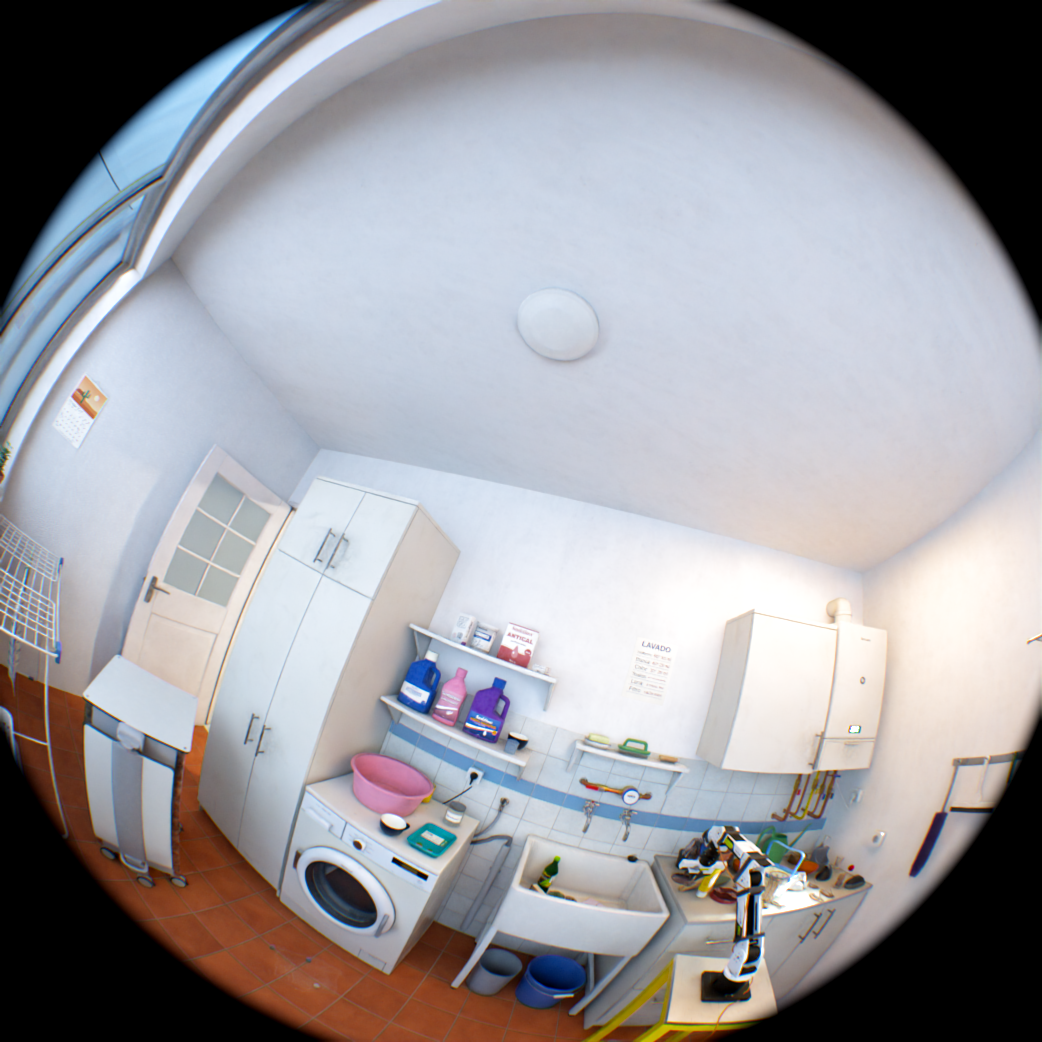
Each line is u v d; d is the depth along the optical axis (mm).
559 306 806
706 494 1351
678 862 774
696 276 600
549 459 1573
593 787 1080
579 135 372
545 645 1492
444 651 1548
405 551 1285
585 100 283
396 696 1352
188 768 911
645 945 398
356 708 1117
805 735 807
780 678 955
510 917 553
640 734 1219
